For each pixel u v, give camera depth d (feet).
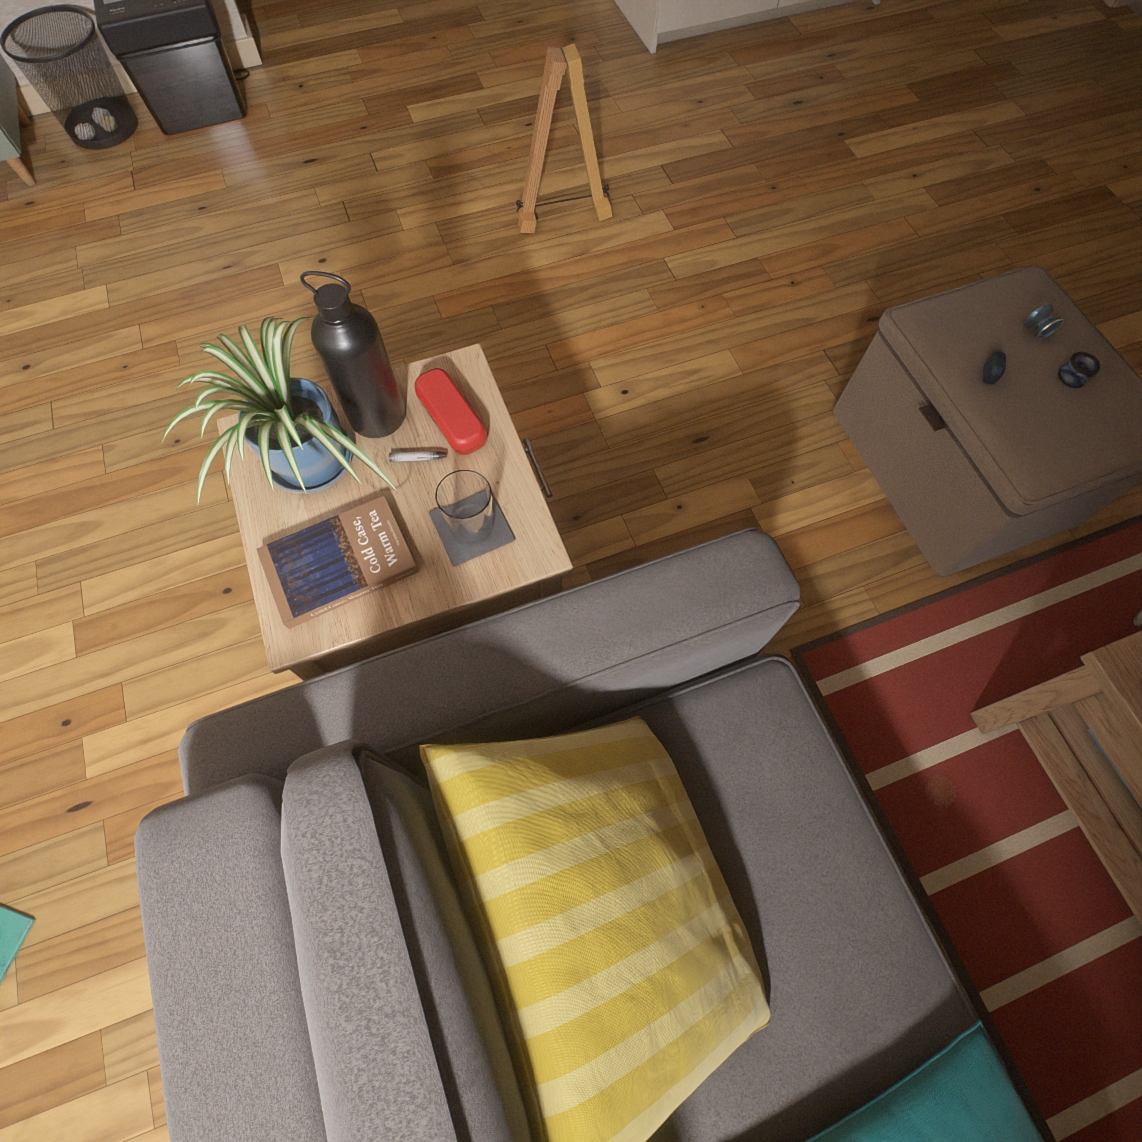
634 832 2.569
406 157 7.258
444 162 7.231
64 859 4.527
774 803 3.349
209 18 6.569
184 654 5.091
